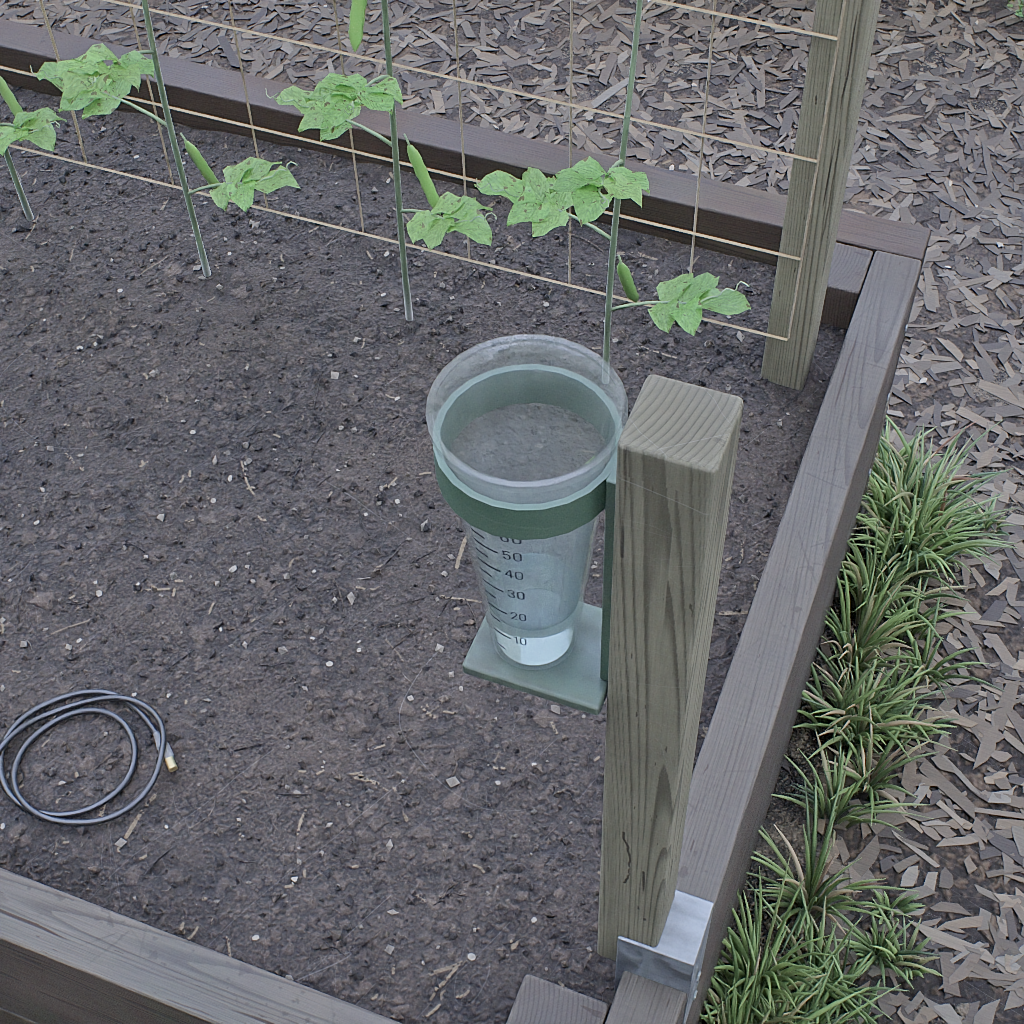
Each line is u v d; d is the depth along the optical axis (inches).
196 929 41.83
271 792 44.17
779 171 83.84
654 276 56.82
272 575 49.07
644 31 92.16
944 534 65.85
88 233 59.34
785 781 61.52
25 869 43.04
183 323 55.95
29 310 56.91
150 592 48.73
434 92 89.18
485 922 41.52
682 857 40.66
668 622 25.66
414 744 45.02
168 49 92.52
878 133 85.56
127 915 42.29
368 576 48.82
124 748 45.18
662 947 37.15
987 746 61.99
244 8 94.94
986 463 70.88
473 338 55.31
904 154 84.40
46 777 44.66
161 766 44.13
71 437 52.87
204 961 39.33
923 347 75.50
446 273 57.43
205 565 49.31
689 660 26.38
